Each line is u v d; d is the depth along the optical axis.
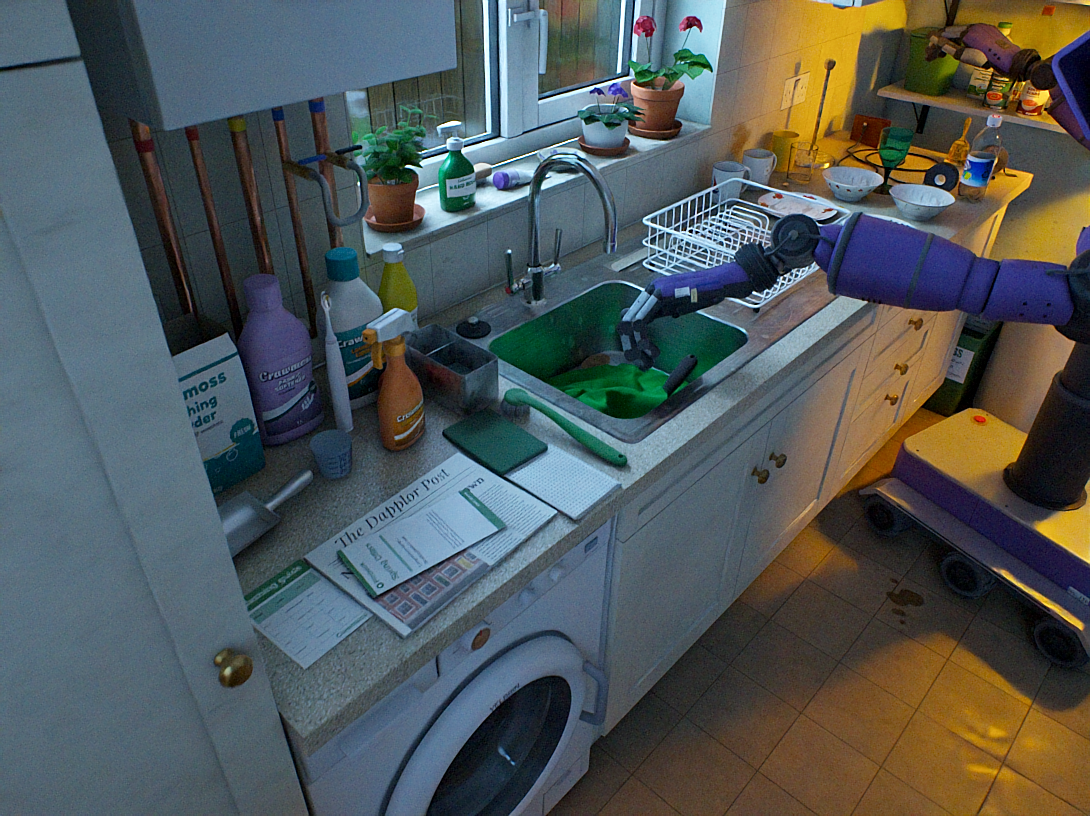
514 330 1.591
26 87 0.475
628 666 1.638
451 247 1.591
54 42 0.476
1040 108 2.460
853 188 2.119
